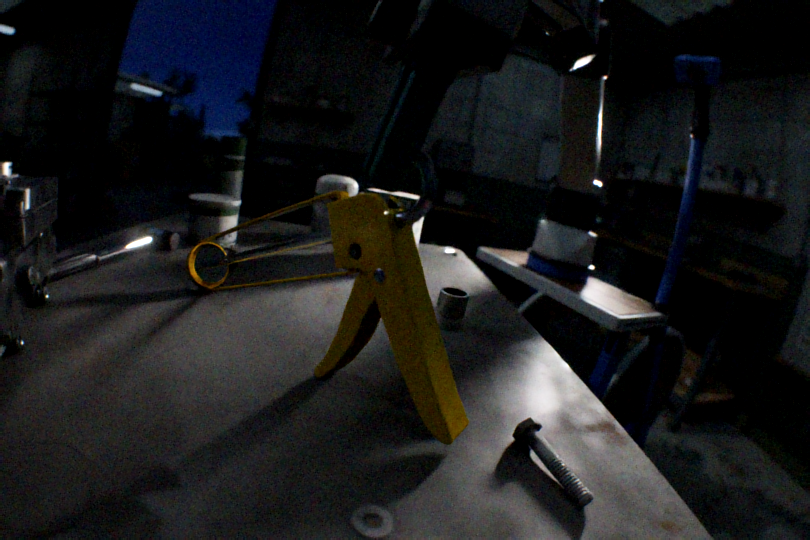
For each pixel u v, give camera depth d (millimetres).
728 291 1299
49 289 277
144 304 318
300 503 155
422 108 189
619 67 2990
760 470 1028
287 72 2859
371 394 269
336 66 2880
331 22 2758
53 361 185
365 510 157
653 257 1936
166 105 7086
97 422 156
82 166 3036
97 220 3224
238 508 140
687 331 2129
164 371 229
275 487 161
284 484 165
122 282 351
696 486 1031
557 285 751
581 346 1004
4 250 144
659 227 2610
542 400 292
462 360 348
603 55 447
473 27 147
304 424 219
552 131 3152
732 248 1793
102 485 117
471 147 3008
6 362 155
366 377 291
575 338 1047
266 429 205
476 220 2802
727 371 1666
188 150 10011
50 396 153
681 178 2155
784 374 1204
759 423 1284
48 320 228
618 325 591
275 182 2679
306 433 211
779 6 920
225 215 555
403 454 208
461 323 420
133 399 188
